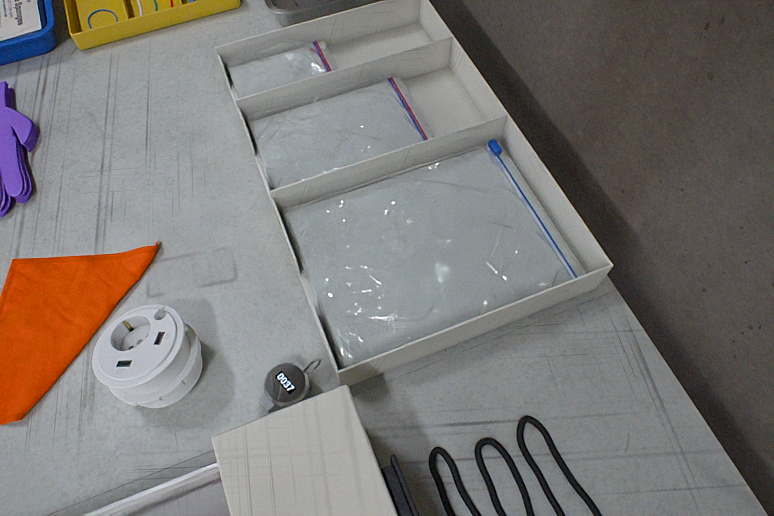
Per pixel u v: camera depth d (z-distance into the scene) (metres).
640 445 0.569
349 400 0.460
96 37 0.859
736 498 0.543
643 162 0.594
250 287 0.664
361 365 0.559
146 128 0.789
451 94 0.804
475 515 0.534
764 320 0.510
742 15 0.428
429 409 0.591
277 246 0.690
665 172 0.568
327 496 0.425
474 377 0.607
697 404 0.646
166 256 0.687
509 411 0.588
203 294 0.661
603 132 0.642
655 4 0.505
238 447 0.443
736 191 0.491
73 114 0.805
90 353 0.627
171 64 0.851
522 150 0.706
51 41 0.857
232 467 0.436
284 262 0.679
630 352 0.617
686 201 0.554
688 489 0.548
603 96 0.619
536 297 0.593
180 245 0.694
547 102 0.731
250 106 0.750
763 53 0.422
